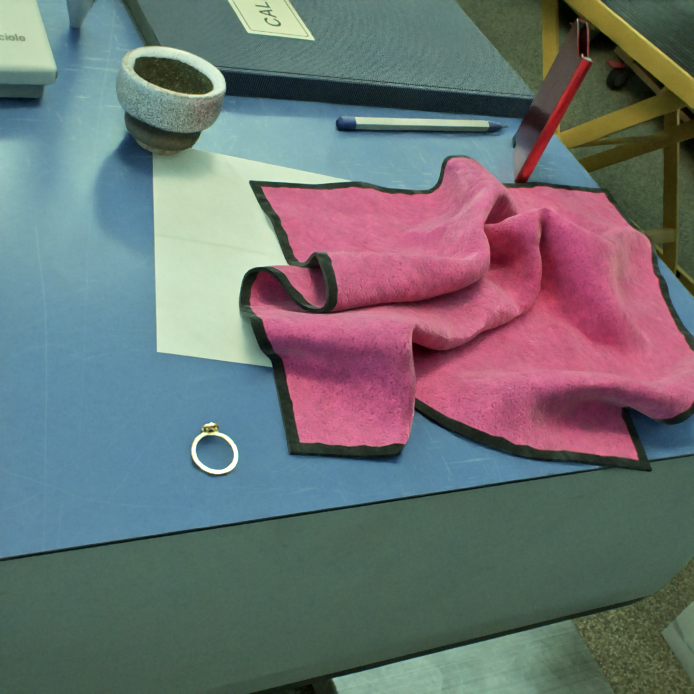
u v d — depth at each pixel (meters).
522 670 1.372
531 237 0.563
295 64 0.660
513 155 0.708
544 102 0.674
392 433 0.463
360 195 0.597
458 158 0.629
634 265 0.650
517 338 0.553
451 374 0.506
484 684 1.335
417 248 0.573
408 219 0.599
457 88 0.717
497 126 0.721
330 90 0.667
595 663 1.422
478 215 0.550
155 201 0.535
